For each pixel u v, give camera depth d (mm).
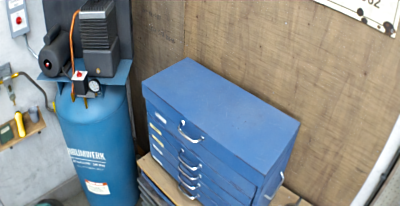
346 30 802
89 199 1646
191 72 1218
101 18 1175
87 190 1571
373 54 738
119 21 1381
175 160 1127
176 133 1049
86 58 1261
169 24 1542
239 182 845
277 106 1136
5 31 1233
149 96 1120
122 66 1427
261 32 1093
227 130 910
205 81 1162
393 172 714
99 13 1163
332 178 988
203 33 1357
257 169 762
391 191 730
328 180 1007
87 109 1292
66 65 1362
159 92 1080
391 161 735
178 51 1553
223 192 930
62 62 1259
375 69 743
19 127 1286
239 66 1241
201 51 1408
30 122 1412
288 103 1086
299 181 1142
